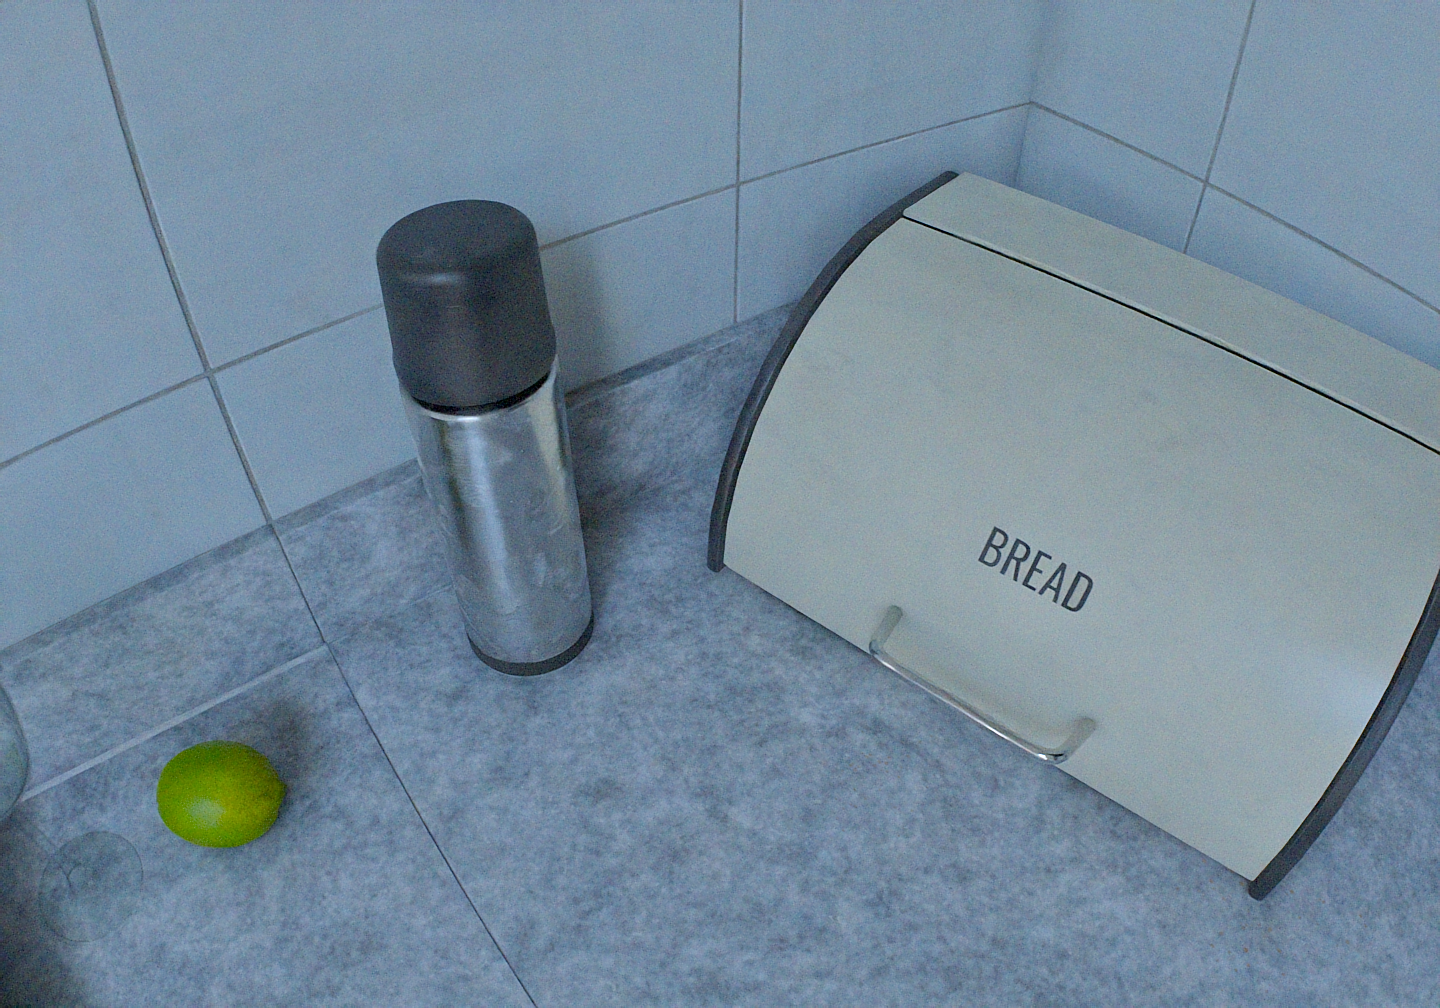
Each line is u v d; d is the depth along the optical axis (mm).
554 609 510
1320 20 478
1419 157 464
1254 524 422
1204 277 530
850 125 590
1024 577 470
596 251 529
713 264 590
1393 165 481
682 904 445
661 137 510
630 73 473
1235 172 576
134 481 426
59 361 370
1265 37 514
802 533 542
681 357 609
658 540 623
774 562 563
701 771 500
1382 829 459
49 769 464
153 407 413
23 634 425
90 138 328
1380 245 511
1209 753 427
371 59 387
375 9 374
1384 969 398
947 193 595
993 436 483
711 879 455
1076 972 415
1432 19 418
